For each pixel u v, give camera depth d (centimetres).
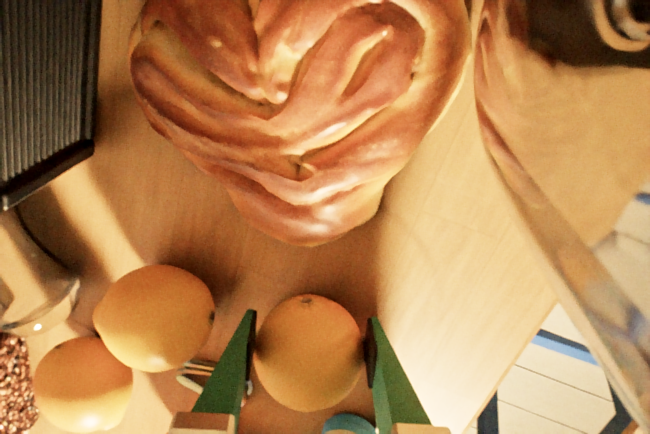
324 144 22.8
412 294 30.9
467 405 34.1
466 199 27.2
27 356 41.8
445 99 21.7
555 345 121.8
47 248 35.9
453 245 28.7
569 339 123.2
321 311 28.7
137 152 30.4
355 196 23.9
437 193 27.4
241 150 23.4
